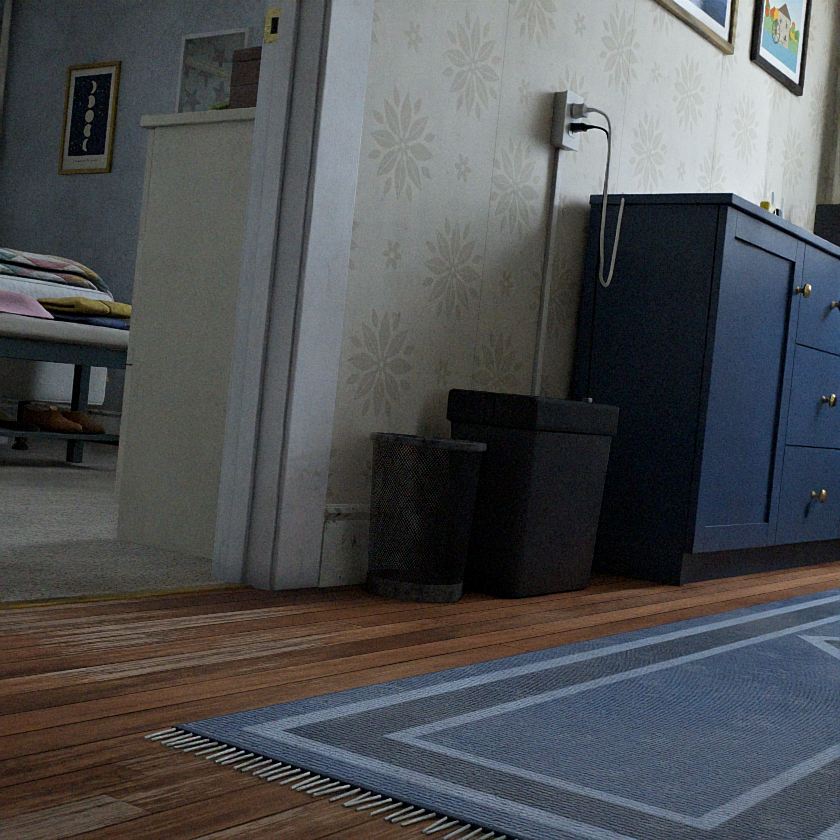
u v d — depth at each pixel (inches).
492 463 89.00
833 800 45.52
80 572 81.45
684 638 77.53
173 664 58.02
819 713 59.87
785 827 41.84
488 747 48.25
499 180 99.62
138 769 42.08
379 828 38.66
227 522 83.92
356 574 88.25
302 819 38.78
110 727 46.71
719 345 104.42
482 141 97.19
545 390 108.45
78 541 95.87
